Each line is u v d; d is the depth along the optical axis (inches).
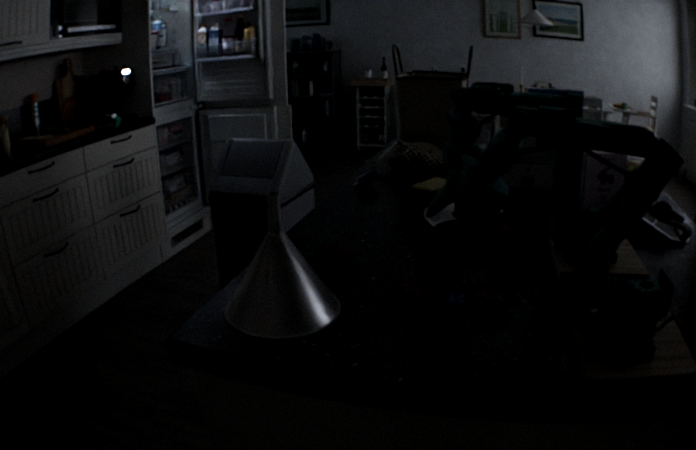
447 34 215.43
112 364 76.08
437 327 23.15
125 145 98.32
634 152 16.00
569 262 27.14
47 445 53.56
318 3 227.92
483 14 206.66
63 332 84.34
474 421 19.44
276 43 118.25
